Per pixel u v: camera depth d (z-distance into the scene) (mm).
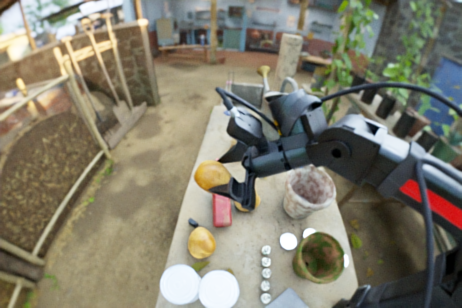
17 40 4694
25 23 1320
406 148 129
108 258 875
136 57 1837
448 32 1179
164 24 4306
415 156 105
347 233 1058
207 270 393
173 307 316
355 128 156
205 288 281
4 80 1938
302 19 3134
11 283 446
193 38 5720
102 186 1289
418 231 982
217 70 3786
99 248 909
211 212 524
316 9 4797
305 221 504
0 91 2125
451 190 81
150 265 887
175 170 1478
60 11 3524
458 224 76
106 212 1115
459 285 61
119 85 2125
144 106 2193
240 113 234
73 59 1057
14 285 462
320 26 5213
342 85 1252
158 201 1235
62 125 970
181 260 408
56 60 945
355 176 165
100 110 1773
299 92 211
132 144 1717
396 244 936
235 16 5238
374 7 2788
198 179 312
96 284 738
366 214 1168
